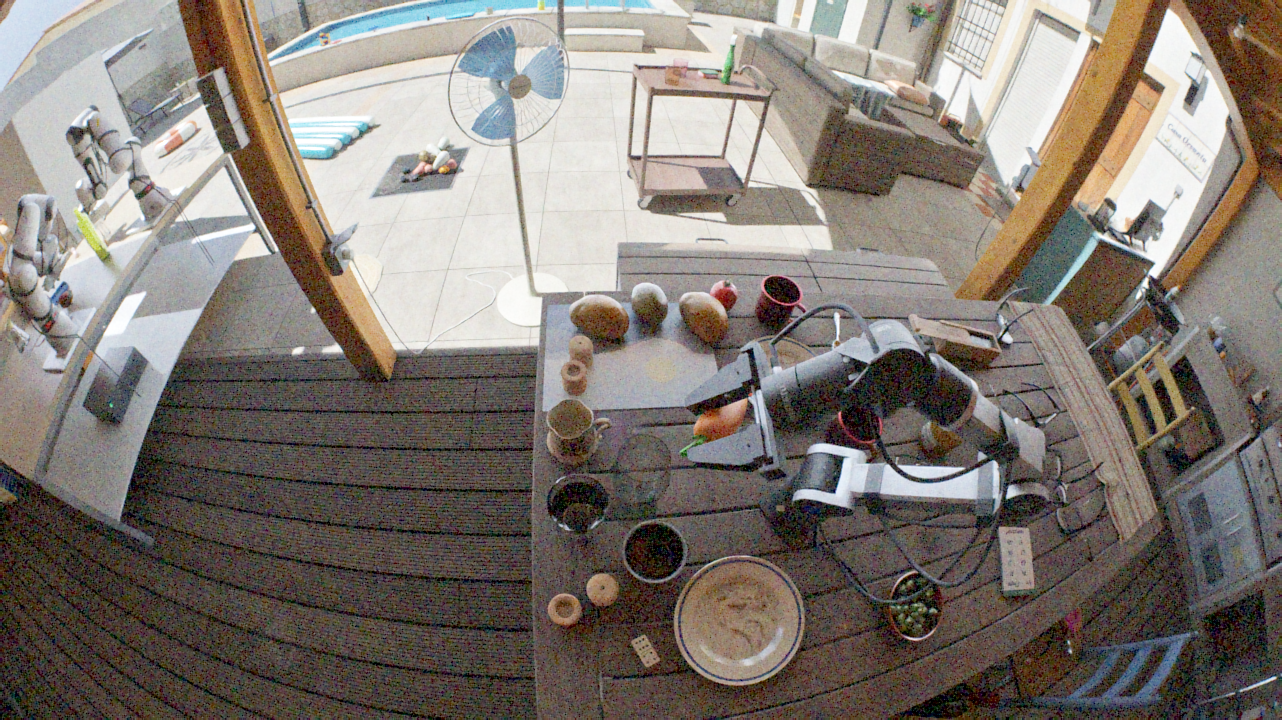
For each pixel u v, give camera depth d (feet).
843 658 1.706
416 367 5.425
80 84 2.587
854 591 1.920
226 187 8.411
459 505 4.416
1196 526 3.253
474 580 4.014
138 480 3.655
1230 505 2.412
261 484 4.154
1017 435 1.108
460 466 4.692
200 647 2.687
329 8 18.771
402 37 13.361
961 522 2.140
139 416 3.567
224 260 5.495
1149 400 3.088
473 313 6.037
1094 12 4.880
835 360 1.222
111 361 3.543
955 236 8.605
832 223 8.111
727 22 21.230
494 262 6.691
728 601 1.882
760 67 10.104
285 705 2.663
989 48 9.948
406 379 5.343
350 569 3.861
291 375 5.154
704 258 4.829
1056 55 7.313
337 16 19.456
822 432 2.494
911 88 11.216
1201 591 2.553
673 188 7.427
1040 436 1.174
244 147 2.364
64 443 2.857
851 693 1.585
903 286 4.903
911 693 1.546
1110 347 6.919
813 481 1.797
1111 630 3.147
